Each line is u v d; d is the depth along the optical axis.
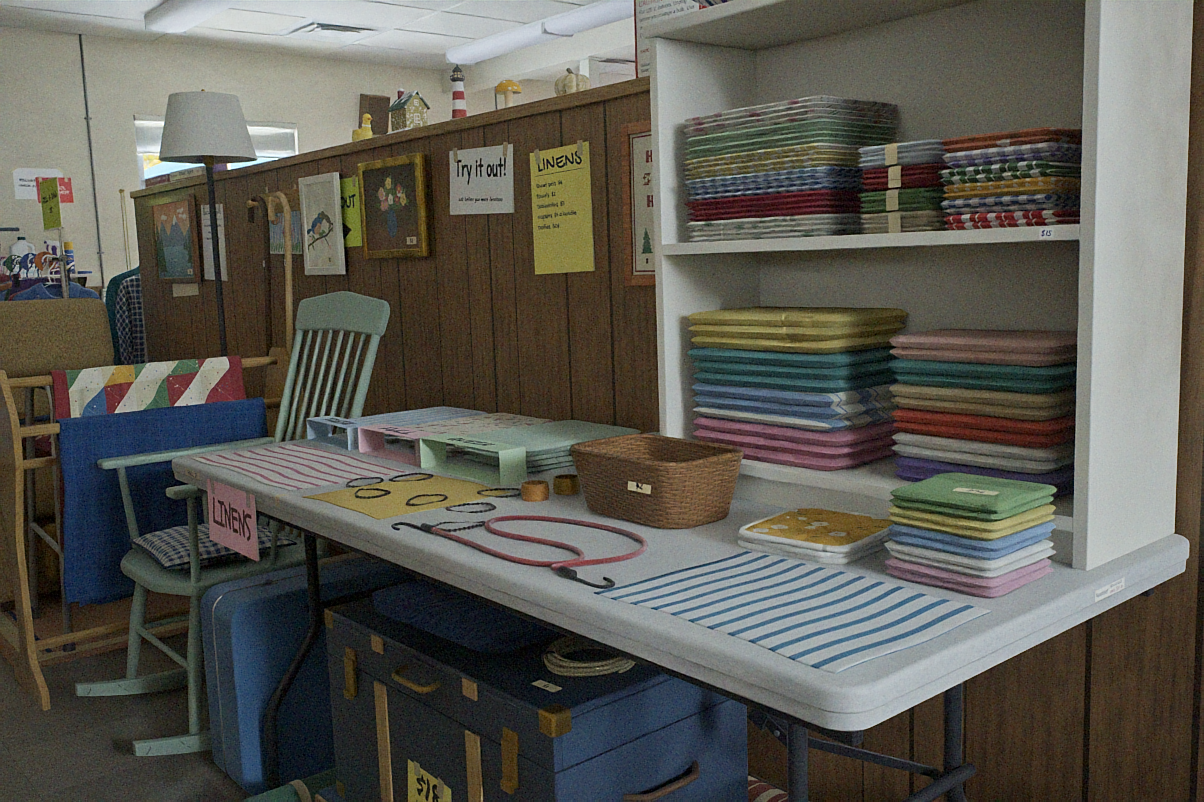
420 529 1.641
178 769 2.504
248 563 2.681
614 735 1.570
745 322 1.736
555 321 2.508
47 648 3.335
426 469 2.123
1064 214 1.332
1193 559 1.477
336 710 2.005
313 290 3.458
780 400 1.697
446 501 1.826
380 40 7.764
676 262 1.850
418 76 8.909
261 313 3.792
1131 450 1.371
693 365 1.840
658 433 2.135
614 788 1.578
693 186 1.784
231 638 2.292
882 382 1.704
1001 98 1.593
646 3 2.199
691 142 1.781
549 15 7.157
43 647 2.995
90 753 2.604
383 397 3.181
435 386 2.950
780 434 1.704
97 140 7.368
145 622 3.168
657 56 1.786
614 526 1.619
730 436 1.791
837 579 1.316
